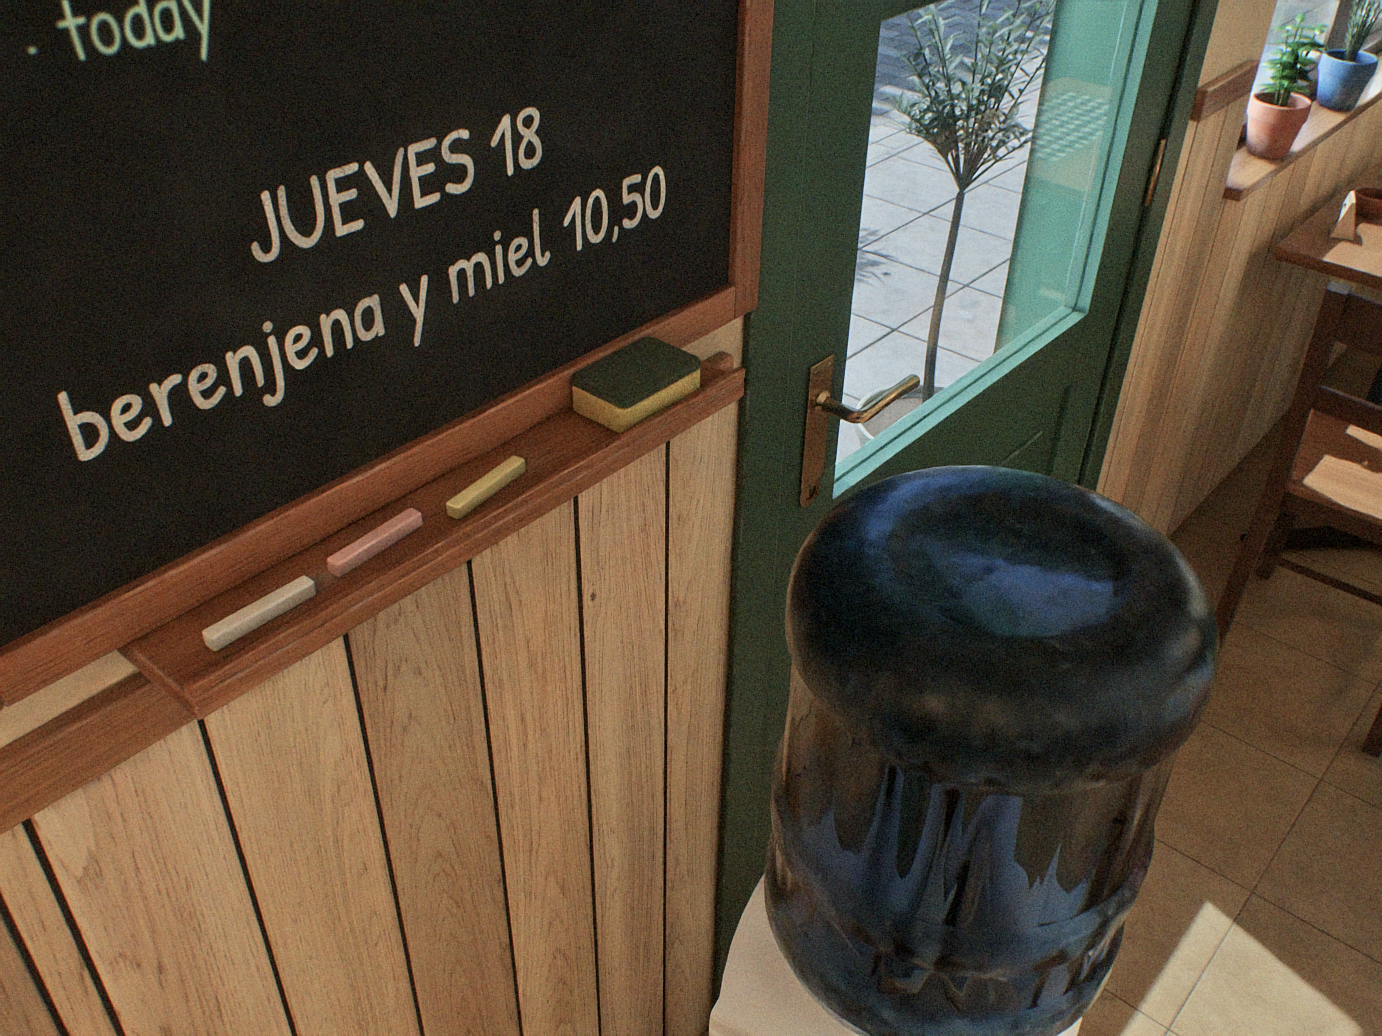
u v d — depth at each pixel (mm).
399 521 869
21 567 713
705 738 1494
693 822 1561
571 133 908
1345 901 2102
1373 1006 1944
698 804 1551
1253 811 2255
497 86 838
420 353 881
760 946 1034
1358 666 2574
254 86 705
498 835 1235
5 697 728
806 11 1063
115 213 673
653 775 1431
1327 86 2518
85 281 675
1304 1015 1929
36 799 778
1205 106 1890
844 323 1351
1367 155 2906
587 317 1003
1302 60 2189
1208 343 2504
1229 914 2075
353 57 746
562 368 999
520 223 905
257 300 762
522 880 1301
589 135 923
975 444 1777
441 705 1080
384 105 776
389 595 834
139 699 808
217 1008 1014
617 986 1583
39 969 859
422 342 878
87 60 630
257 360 779
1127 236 1908
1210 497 3054
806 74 1099
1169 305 2208
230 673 755
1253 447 3242
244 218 733
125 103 653
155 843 892
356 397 852
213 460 784
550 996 1453
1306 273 2911
